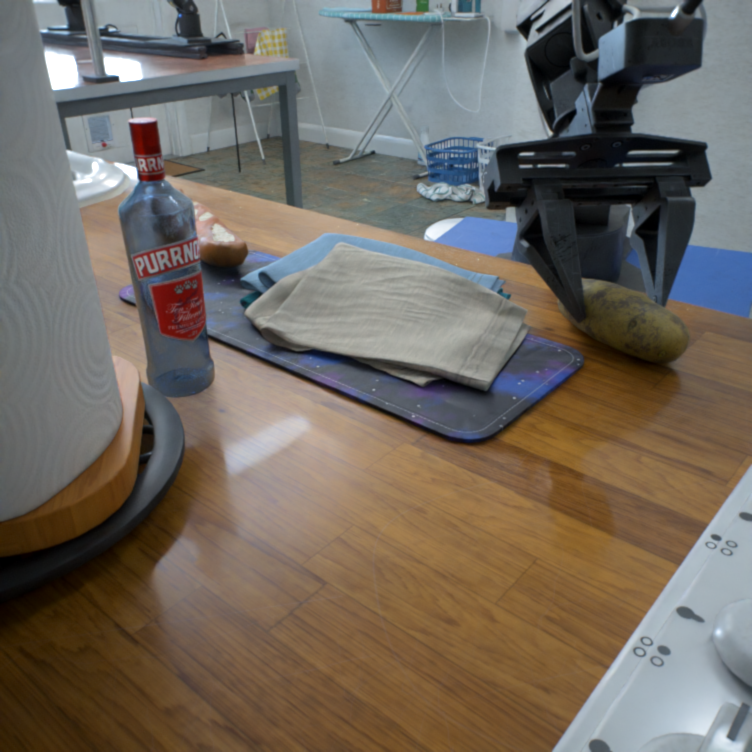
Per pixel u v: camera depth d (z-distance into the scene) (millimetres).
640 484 367
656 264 515
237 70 1943
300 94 5435
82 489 312
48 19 4313
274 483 372
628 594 304
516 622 292
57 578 300
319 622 293
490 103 4477
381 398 438
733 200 1772
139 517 328
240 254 605
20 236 271
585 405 433
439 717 256
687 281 952
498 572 315
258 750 246
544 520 344
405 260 547
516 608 298
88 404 321
